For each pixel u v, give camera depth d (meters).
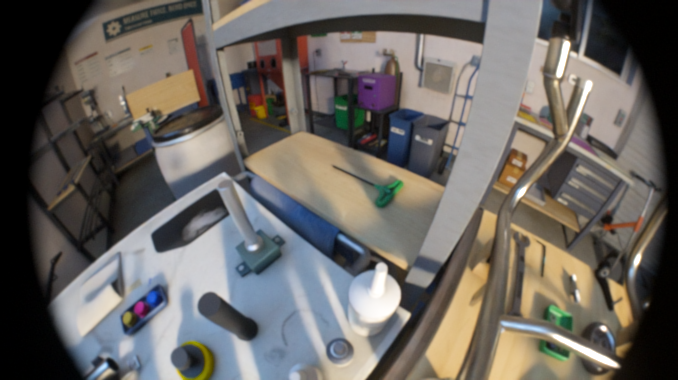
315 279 0.315
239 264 0.322
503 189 1.550
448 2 0.103
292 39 0.504
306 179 0.484
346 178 0.486
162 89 1.332
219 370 0.190
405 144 1.930
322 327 0.256
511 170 1.488
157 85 1.273
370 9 0.142
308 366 0.174
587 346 0.084
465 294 0.266
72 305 0.167
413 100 2.222
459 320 0.237
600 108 0.871
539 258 0.295
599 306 0.181
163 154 0.744
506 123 0.126
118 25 1.230
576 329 0.172
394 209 0.408
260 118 3.461
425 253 0.264
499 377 0.162
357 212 0.402
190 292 0.275
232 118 0.500
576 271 0.253
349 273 0.331
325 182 0.475
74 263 0.580
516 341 0.194
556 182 1.225
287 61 0.546
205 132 0.815
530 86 1.272
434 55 1.761
